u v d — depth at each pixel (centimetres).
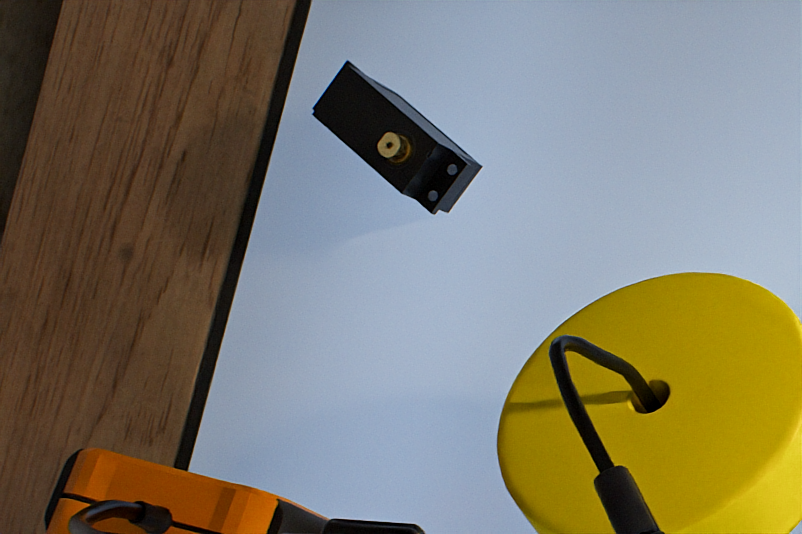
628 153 42.3
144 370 46.7
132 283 47.0
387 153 40.4
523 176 43.2
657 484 32.4
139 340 46.8
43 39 54.3
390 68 44.6
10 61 53.1
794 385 32.9
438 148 40.8
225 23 46.4
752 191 41.1
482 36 43.8
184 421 46.3
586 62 42.7
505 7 43.6
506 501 42.9
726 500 31.5
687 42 41.9
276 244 45.5
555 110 43.0
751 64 41.3
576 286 42.6
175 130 46.8
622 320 36.1
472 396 43.4
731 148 41.4
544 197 43.0
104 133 47.5
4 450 48.2
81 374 47.4
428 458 43.7
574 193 42.7
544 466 33.9
